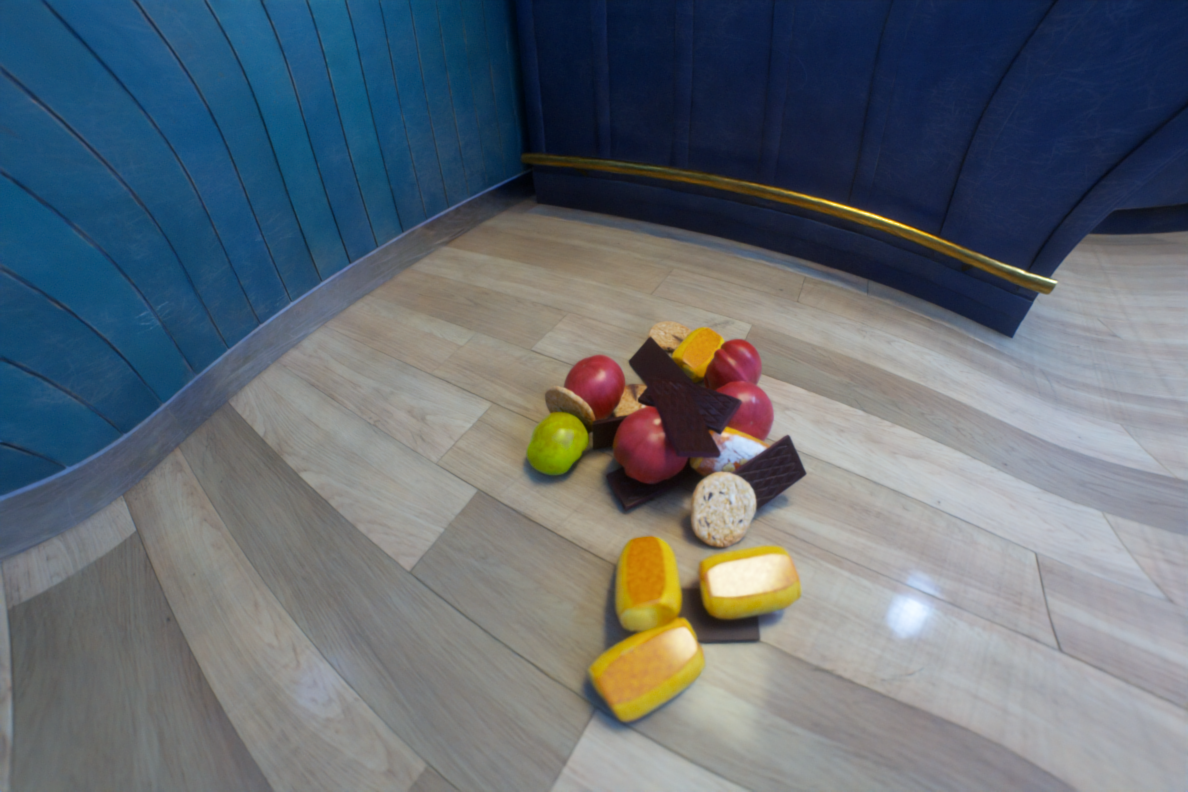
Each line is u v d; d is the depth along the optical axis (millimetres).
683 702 441
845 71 777
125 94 512
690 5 851
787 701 428
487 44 1099
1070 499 552
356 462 705
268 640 487
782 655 465
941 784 335
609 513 618
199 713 409
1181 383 744
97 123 502
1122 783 334
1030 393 744
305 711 428
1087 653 402
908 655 439
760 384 790
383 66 860
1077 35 580
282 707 427
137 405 639
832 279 1074
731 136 1044
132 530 604
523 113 1361
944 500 586
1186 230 1410
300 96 723
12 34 460
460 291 1093
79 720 408
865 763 365
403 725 428
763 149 1016
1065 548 495
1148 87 584
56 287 513
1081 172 647
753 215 1150
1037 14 582
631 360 841
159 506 643
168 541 589
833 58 773
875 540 556
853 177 934
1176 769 344
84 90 491
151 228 578
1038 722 361
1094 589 451
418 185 1122
